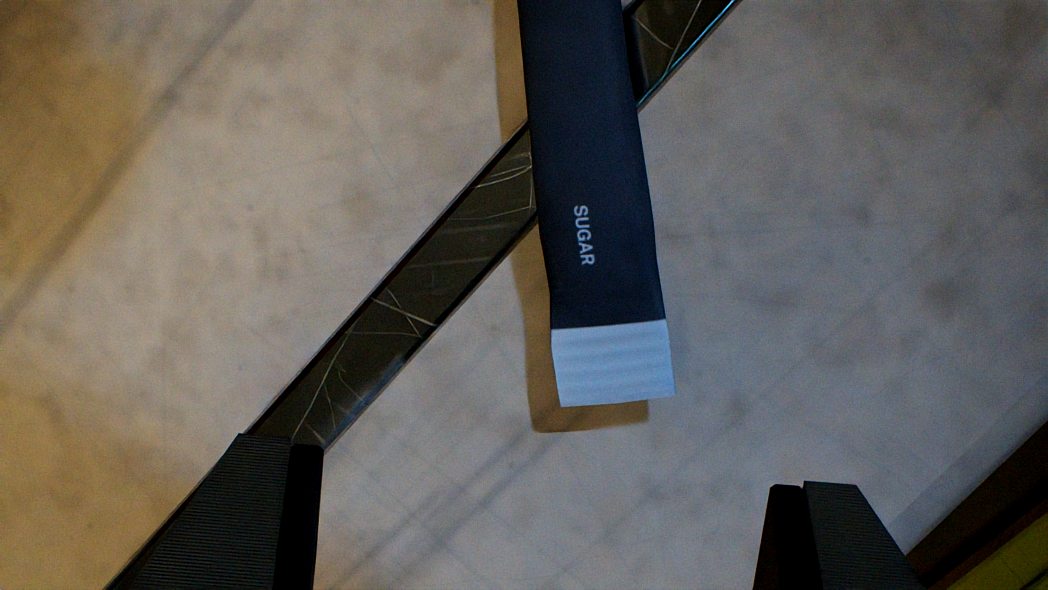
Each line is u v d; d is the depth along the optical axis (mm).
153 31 321
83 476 339
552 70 302
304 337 327
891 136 304
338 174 321
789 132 307
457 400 325
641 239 306
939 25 300
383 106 317
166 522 336
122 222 329
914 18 300
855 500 186
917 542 320
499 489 327
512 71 312
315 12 316
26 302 334
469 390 324
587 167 303
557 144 304
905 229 307
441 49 314
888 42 302
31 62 326
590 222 305
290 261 325
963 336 308
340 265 324
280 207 323
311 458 185
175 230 327
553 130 304
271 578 171
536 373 322
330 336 324
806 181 308
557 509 326
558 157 304
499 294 320
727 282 313
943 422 312
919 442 313
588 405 321
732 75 307
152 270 329
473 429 325
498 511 327
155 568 171
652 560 324
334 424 327
